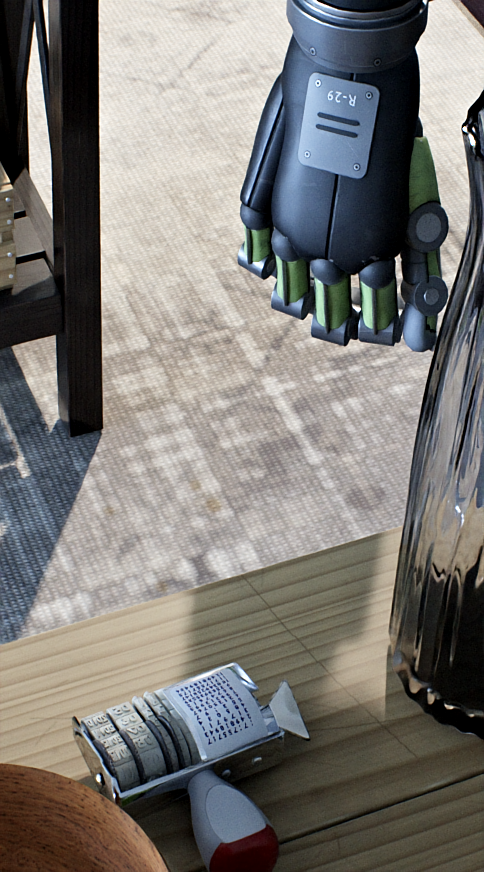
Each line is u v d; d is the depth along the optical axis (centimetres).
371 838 69.2
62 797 63.3
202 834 66.6
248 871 66.0
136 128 251.8
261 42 267.5
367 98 94.1
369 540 79.3
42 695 72.7
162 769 68.6
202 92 258.2
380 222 95.7
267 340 224.4
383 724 72.8
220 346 223.2
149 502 205.4
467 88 262.7
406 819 69.9
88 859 63.5
